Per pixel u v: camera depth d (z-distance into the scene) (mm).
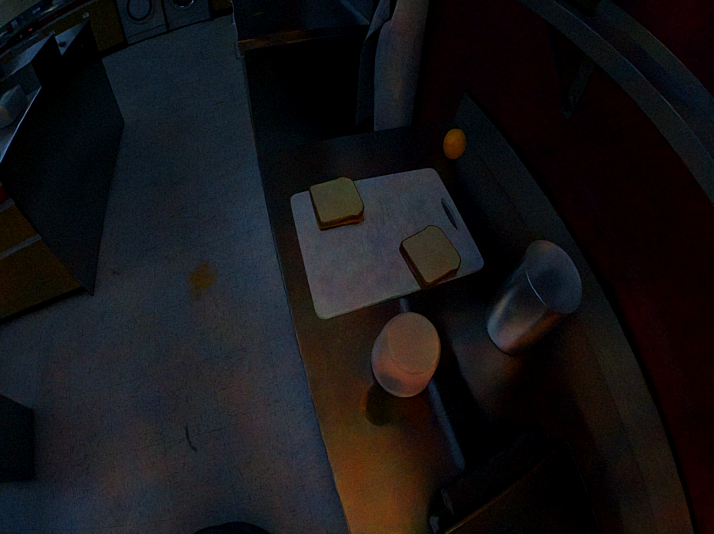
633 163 417
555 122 578
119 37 2973
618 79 251
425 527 412
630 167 425
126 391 1288
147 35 3192
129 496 1057
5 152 795
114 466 1107
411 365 448
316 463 1244
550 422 494
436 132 869
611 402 510
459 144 751
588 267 554
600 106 455
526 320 473
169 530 1023
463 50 800
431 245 625
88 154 1606
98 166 1747
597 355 555
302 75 1335
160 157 2074
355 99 1533
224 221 1817
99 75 1772
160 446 1195
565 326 594
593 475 439
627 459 447
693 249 323
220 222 1812
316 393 508
